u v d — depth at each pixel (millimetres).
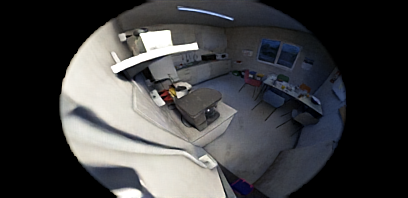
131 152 54
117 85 117
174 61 2124
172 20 895
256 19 712
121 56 225
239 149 1144
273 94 1060
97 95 51
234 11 543
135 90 206
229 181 720
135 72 216
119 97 106
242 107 1858
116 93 101
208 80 3012
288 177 298
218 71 2886
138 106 155
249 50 2121
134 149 52
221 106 813
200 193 56
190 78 2380
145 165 54
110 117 60
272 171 605
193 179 92
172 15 648
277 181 355
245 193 436
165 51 132
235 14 667
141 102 197
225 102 2035
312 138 586
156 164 70
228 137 1348
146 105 231
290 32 655
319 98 885
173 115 774
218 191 86
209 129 634
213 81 2924
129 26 546
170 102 910
